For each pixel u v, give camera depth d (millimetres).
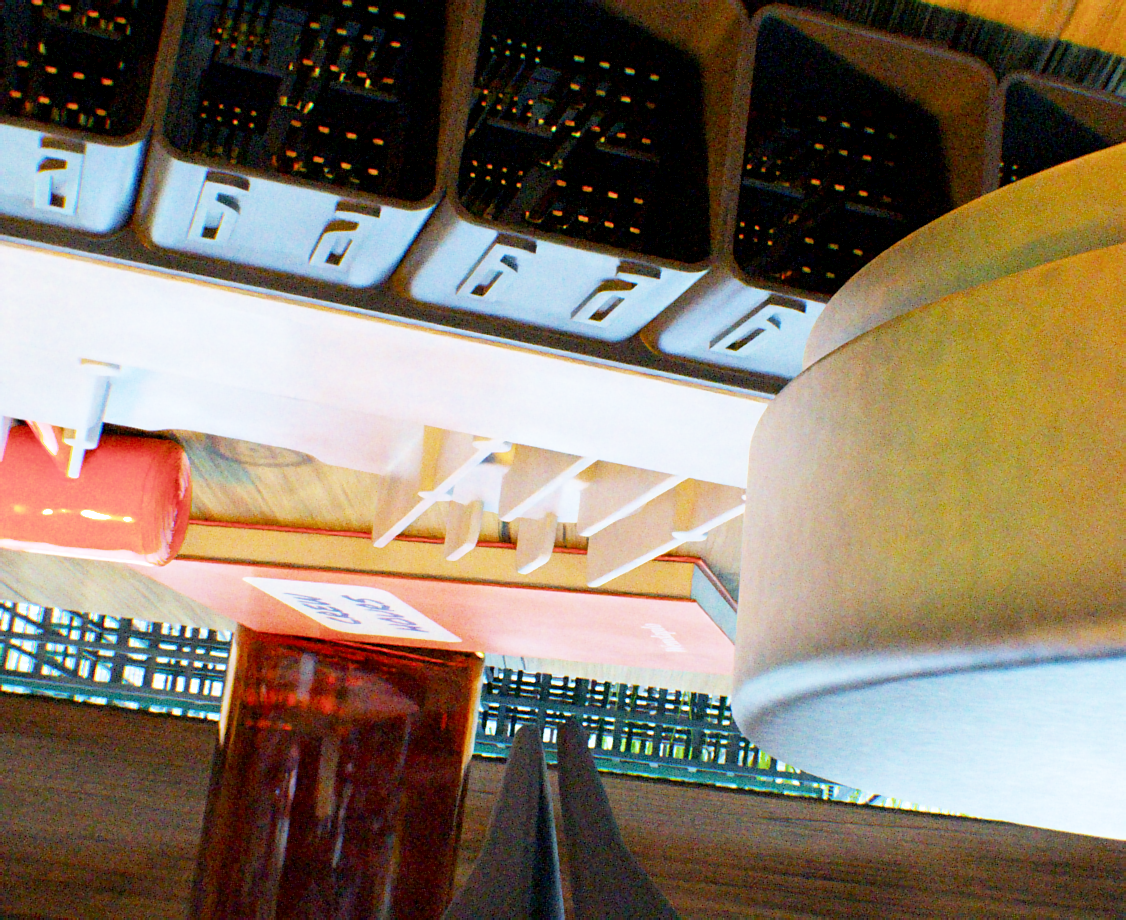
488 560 572
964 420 97
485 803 1169
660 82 250
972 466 96
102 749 1176
